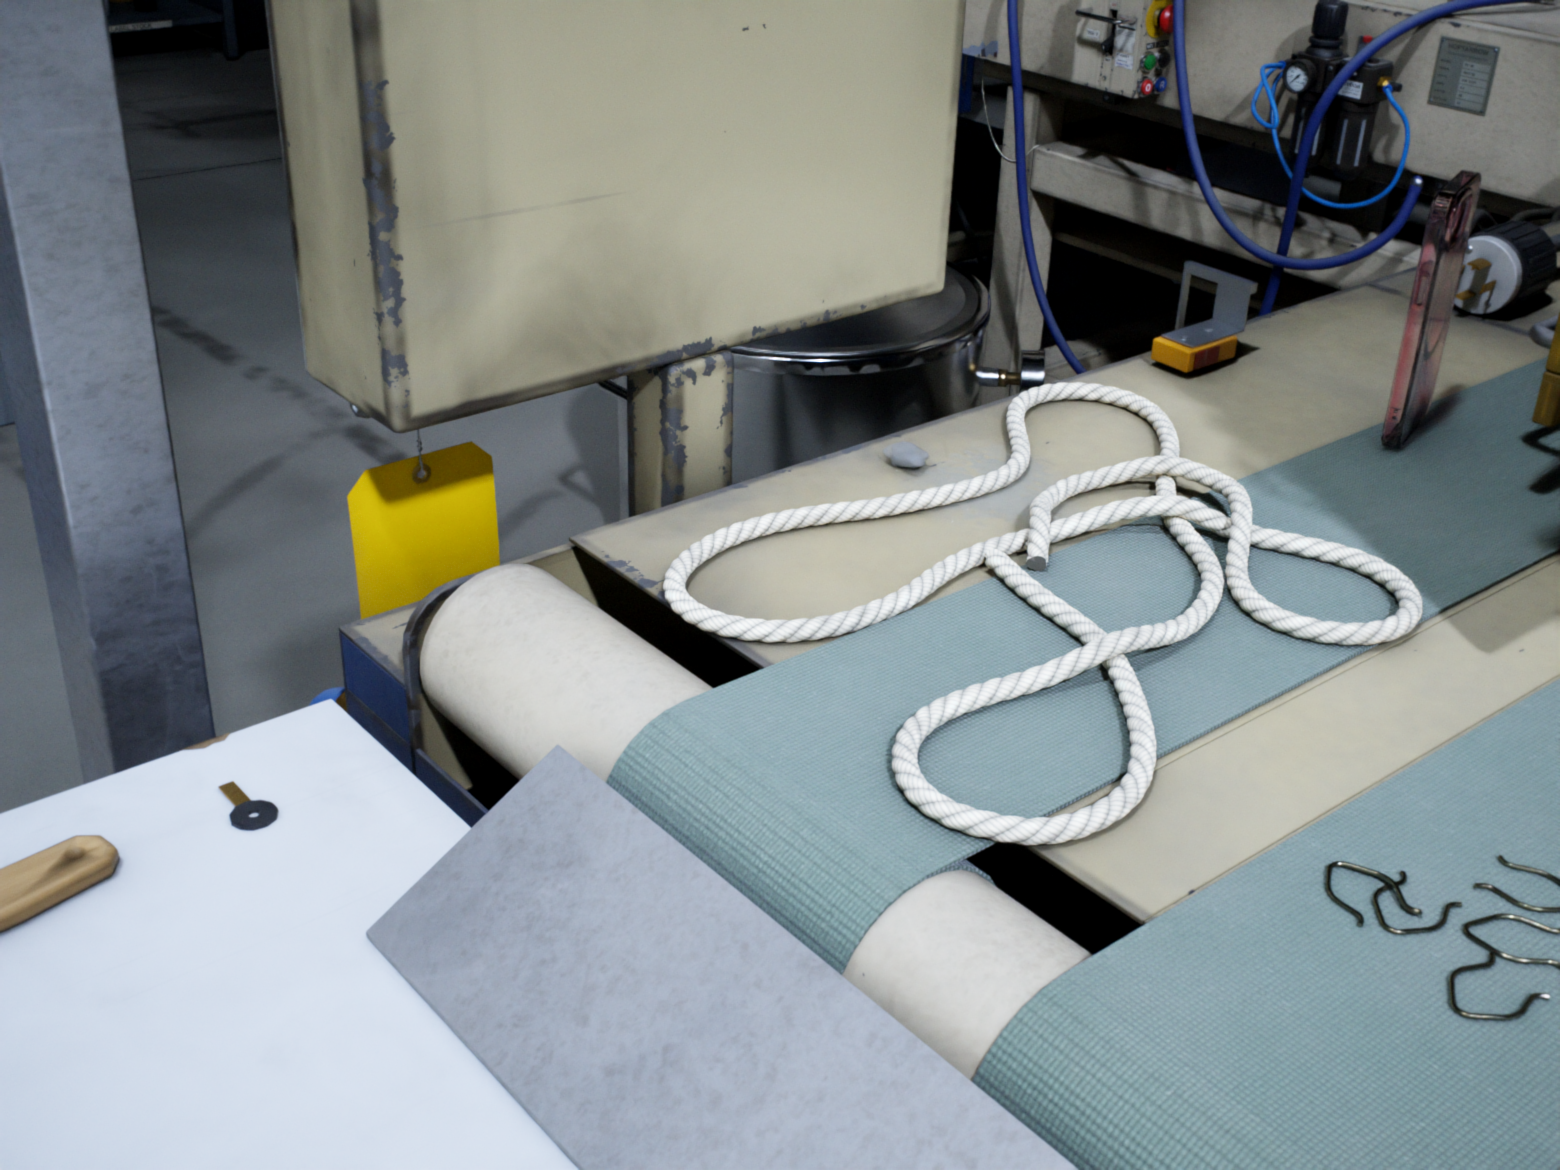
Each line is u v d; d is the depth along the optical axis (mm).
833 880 682
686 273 932
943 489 958
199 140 5012
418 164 807
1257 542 922
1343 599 880
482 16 799
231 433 3271
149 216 4388
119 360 889
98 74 830
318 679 2535
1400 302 1285
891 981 650
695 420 973
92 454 899
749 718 768
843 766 738
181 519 945
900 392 2509
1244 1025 609
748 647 826
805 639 829
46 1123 653
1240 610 867
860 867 683
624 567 891
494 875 739
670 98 882
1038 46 2843
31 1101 662
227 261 4114
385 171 798
